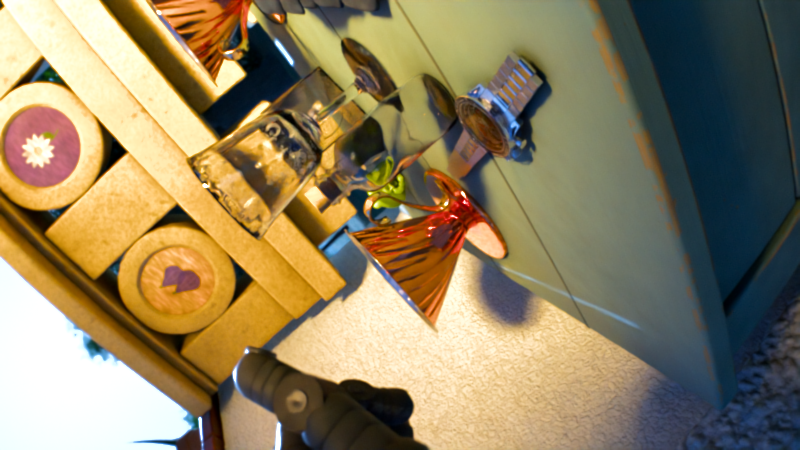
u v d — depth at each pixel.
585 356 0.443
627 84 0.157
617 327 0.324
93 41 0.499
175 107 0.561
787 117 0.244
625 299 0.280
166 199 0.621
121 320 0.628
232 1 0.408
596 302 0.324
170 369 0.663
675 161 0.178
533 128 0.228
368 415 0.130
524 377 0.466
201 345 0.699
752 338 0.353
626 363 0.411
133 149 0.575
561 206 0.264
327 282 0.715
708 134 0.213
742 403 0.312
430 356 0.563
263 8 0.311
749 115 0.224
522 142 0.232
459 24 0.211
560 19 0.156
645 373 0.394
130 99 0.556
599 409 0.397
